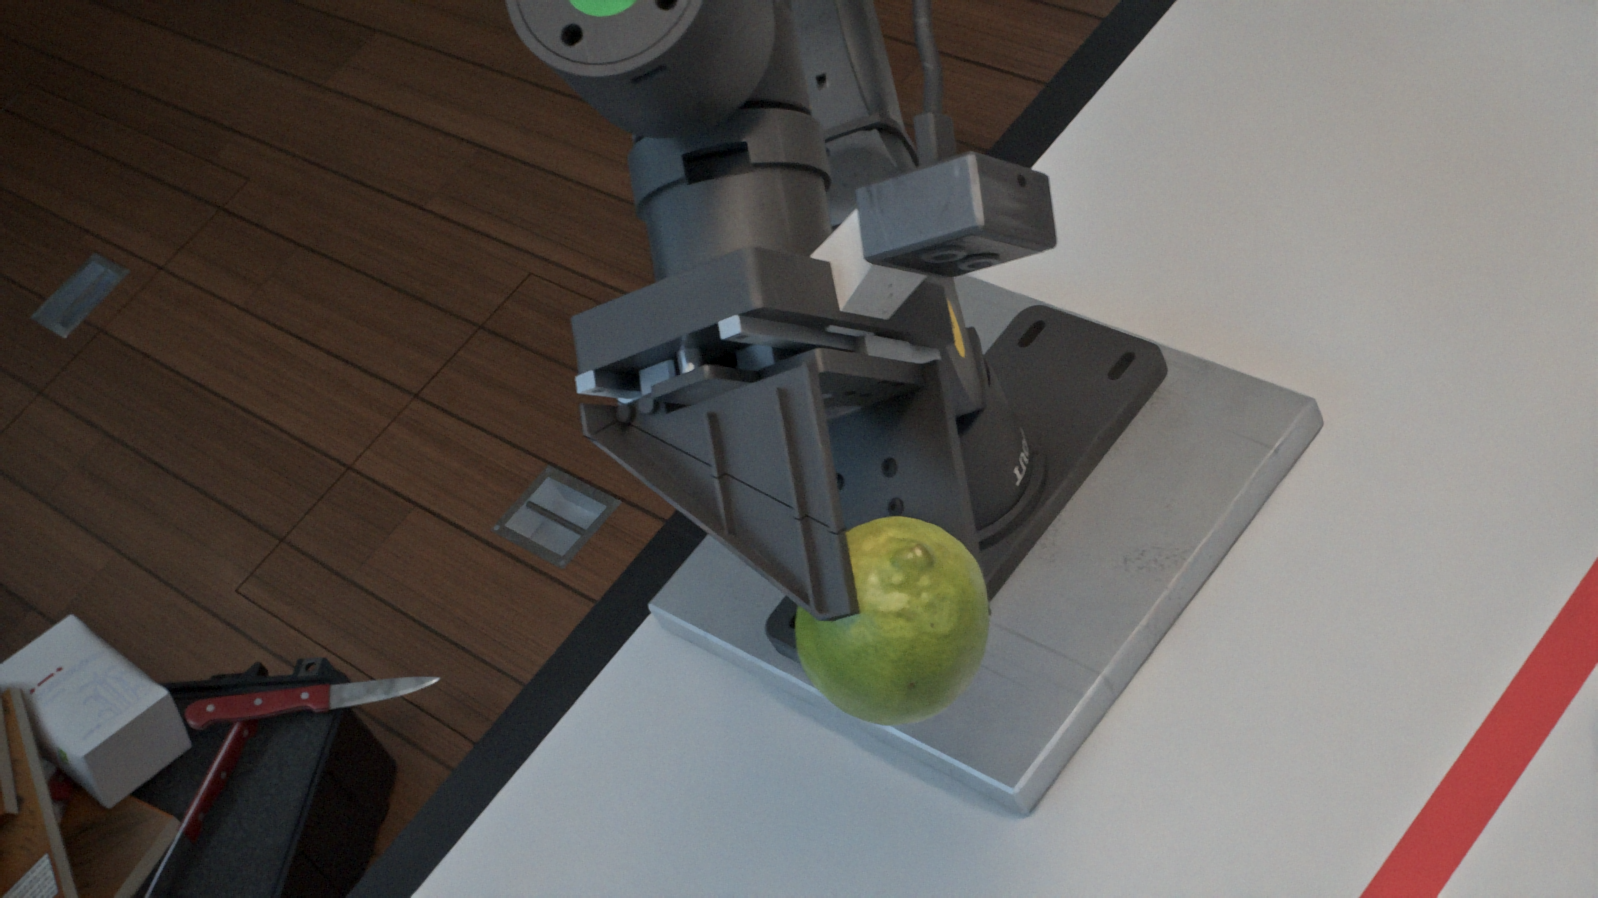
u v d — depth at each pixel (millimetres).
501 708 2177
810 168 741
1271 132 1091
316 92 2875
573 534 2329
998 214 688
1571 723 862
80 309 2830
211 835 2027
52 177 2964
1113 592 941
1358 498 953
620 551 2246
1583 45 1063
